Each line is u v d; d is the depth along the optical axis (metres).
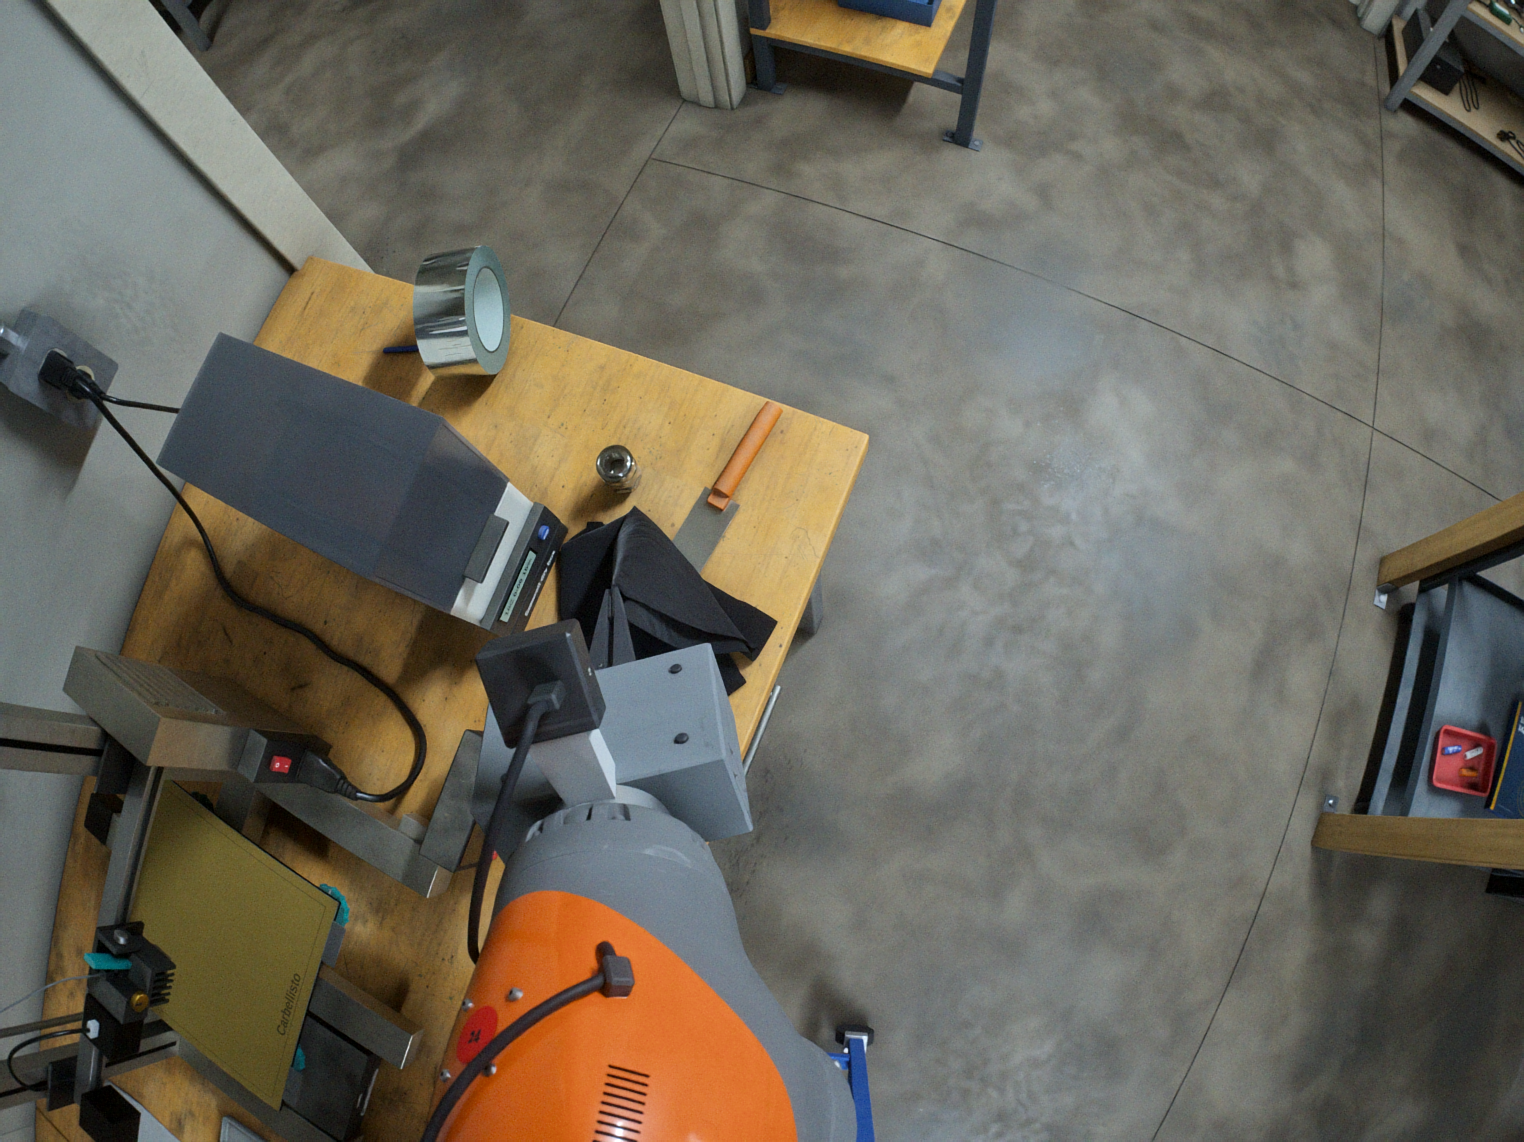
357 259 0.951
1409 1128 1.253
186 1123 0.635
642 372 0.795
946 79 1.688
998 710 1.577
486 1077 0.224
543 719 0.342
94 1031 0.420
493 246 1.885
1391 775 1.381
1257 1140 1.307
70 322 0.578
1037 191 1.834
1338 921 1.413
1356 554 1.593
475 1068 0.222
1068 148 1.861
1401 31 1.815
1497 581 1.547
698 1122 0.217
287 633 0.758
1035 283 1.777
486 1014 0.249
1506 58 1.676
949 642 1.613
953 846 1.524
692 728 0.403
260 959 0.587
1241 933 1.433
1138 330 1.739
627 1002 0.246
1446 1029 1.307
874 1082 1.421
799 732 1.592
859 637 1.626
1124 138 1.863
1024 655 1.598
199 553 0.786
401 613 0.756
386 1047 0.608
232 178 0.697
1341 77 1.907
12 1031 0.406
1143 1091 1.369
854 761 1.573
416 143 1.990
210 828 0.616
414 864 0.651
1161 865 1.483
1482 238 1.761
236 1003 0.577
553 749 0.350
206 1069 0.605
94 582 0.707
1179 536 1.630
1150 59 1.927
